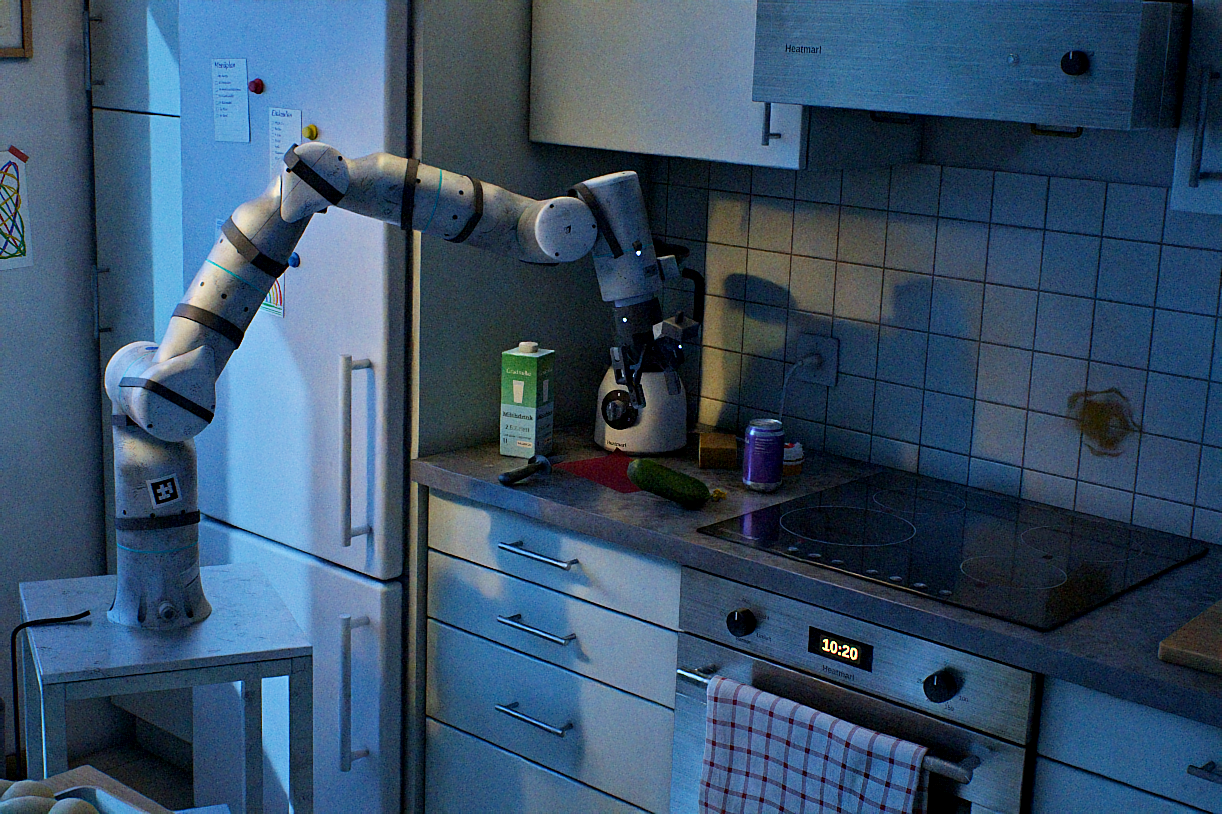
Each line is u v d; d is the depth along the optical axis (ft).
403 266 9.668
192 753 12.483
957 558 8.322
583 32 9.658
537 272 10.350
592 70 9.654
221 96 10.346
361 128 9.536
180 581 8.715
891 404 9.976
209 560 11.161
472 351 10.062
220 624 8.770
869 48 7.896
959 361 9.630
